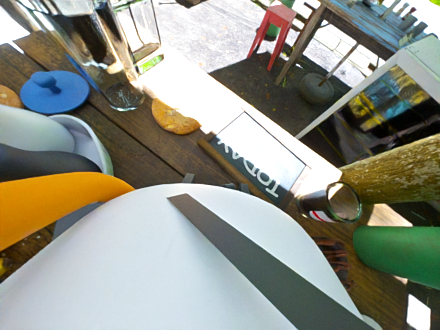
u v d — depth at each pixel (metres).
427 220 1.445
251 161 0.224
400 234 0.172
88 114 0.204
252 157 0.227
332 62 2.034
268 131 0.247
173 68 0.263
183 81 0.258
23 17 0.676
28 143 0.135
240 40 1.799
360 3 1.080
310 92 1.567
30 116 0.137
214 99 0.259
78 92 0.202
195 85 0.261
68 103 0.194
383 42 0.959
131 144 0.202
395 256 0.169
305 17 2.219
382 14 1.052
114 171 0.186
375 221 0.242
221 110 0.254
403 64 0.634
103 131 0.200
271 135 0.249
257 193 0.205
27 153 0.109
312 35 1.517
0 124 0.119
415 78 0.626
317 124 1.088
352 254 0.214
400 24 1.064
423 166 0.164
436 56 0.673
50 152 0.129
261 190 0.211
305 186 0.237
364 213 0.243
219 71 1.544
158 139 0.213
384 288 0.207
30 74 0.206
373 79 0.733
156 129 0.217
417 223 1.406
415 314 0.281
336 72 2.000
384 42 0.956
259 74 1.658
